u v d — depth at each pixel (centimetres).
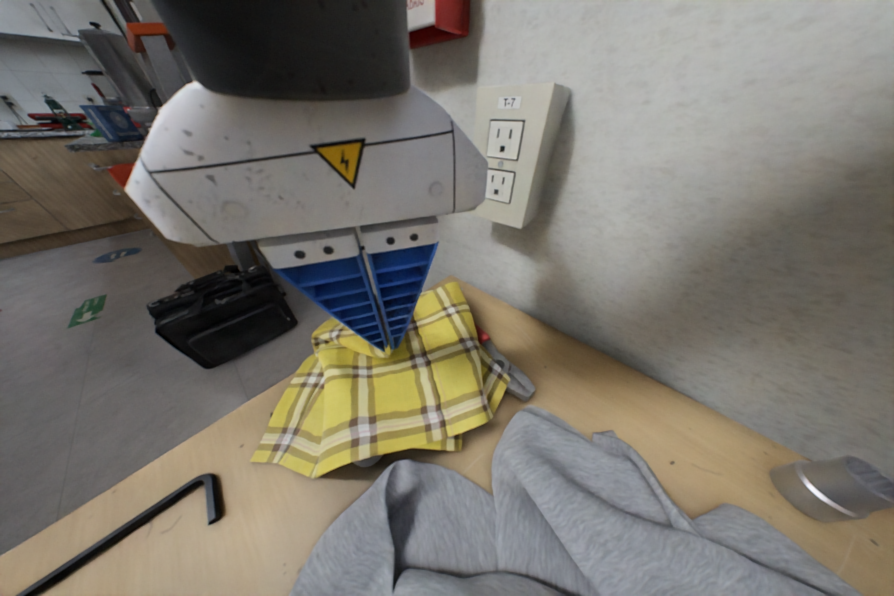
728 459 18.1
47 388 105.3
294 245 9.7
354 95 5.7
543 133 18.6
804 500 15.4
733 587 10.9
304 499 16.2
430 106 7.6
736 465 17.7
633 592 11.5
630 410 21.0
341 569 12.5
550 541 14.1
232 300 104.6
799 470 15.8
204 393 103.4
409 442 16.2
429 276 47.4
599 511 12.8
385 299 14.4
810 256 15.0
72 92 211.6
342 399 16.9
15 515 72.1
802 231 14.7
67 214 205.9
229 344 108.3
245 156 6.8
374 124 7.3
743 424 21.8
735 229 16.6
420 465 16.5
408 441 16.2
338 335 23.2
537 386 22.9
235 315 108.0
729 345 19.8
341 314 14.8
